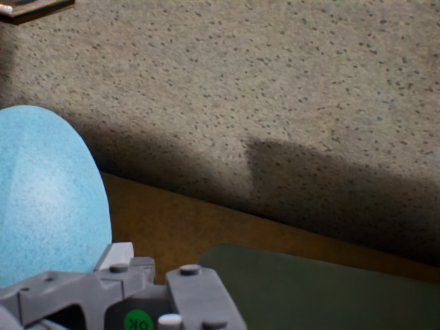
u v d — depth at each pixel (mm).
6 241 265
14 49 548
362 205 526
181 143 550
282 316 444
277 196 551
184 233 550
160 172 580
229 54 480
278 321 442
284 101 489
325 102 478
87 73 537
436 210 505
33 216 269
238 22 461
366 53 442
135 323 241
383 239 542
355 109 473
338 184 521
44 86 563
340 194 527
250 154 533
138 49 505
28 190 272
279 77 478
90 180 289
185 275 238
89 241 278
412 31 422
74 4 449
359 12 426
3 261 265
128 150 577
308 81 471
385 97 458
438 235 519
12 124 291
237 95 500
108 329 245
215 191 572
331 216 545
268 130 511
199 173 565
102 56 521
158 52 500
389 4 416
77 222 276
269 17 450
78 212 278
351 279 453
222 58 484
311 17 440
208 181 568
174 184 584
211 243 544
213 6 459
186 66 499
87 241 278
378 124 474
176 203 564
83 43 519
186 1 464
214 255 468
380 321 437
